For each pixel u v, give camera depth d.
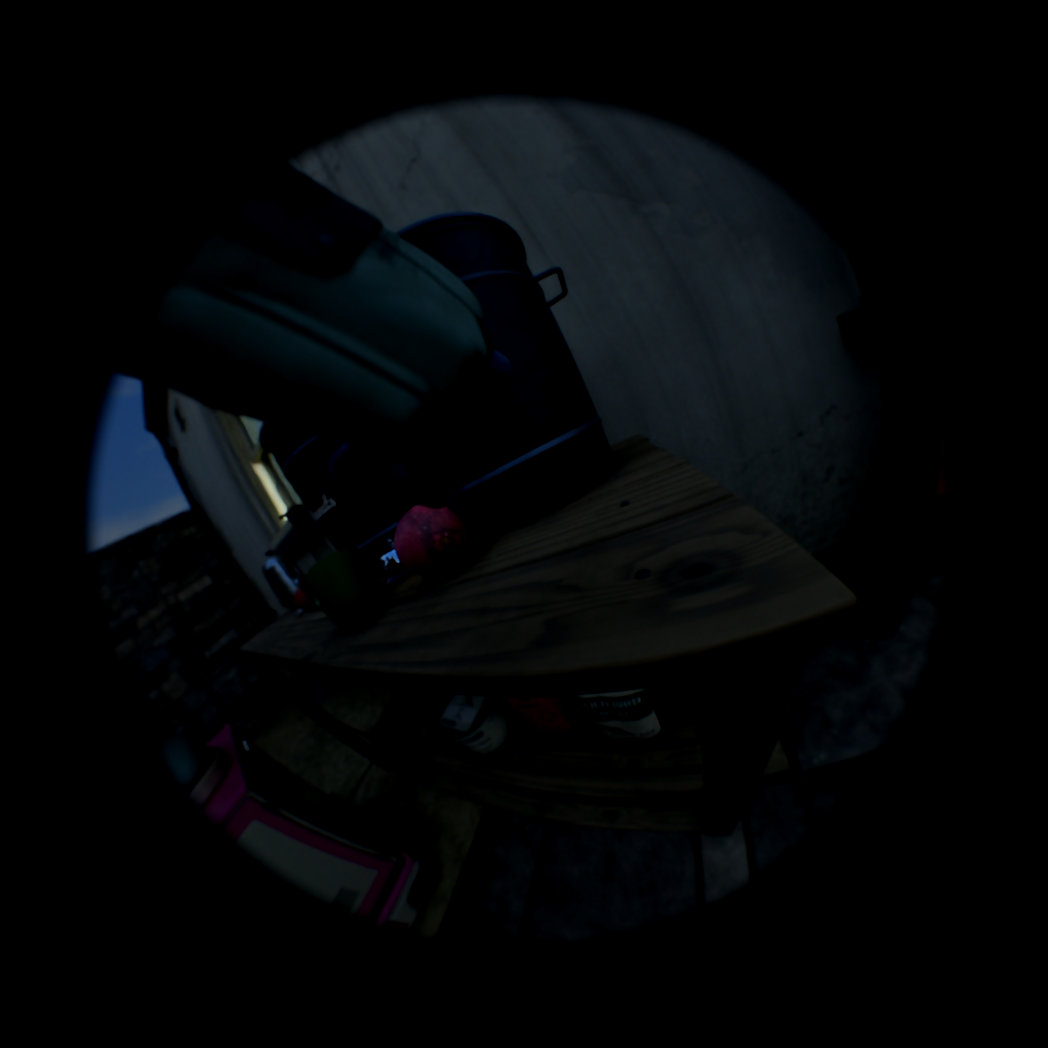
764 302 0.301
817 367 0.313
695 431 0.452
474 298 0.059
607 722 0.467
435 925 0.257
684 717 0.091
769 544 0.079
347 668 0.156
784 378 0.349
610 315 0.401
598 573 0.125
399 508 0.380
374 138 0.265
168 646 1.007
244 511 1.141
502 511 0.265
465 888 0.342
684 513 0.135
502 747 0.606
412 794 0.650
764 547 0.079
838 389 0.312
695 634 0.068
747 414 0.404
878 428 0.301
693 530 0.114
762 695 0.074
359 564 0.236
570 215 0.324
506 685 0.097
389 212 0.370
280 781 0.356
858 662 0.368
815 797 0.230
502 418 0.223
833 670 0.404
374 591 0.232
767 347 0.336
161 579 1.095
